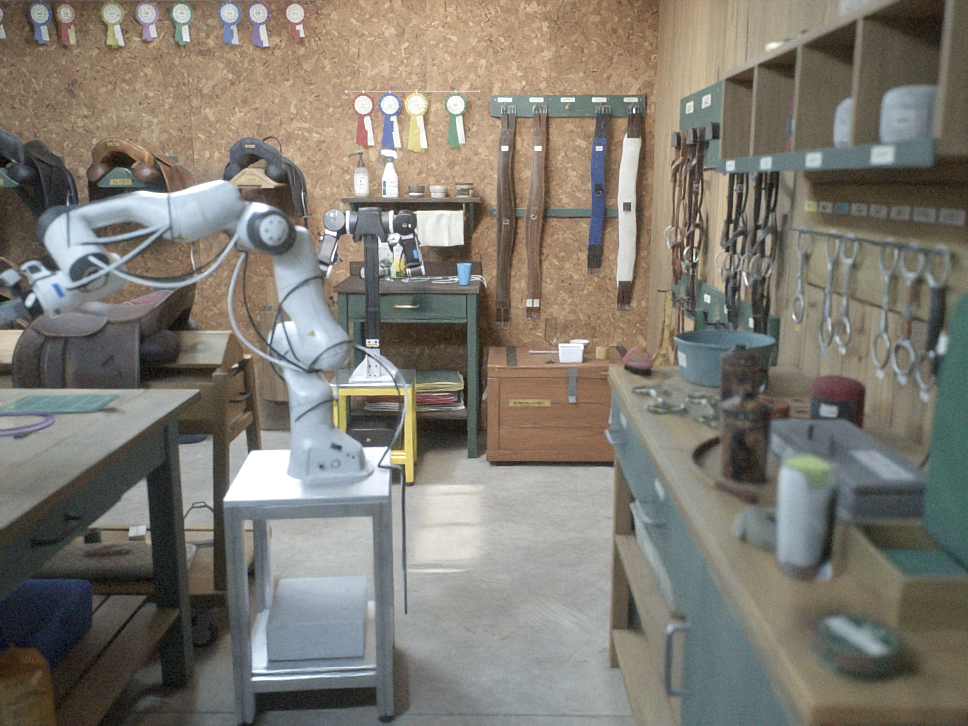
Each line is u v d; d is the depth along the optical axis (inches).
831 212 80.38
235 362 105.14
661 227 168.57
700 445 62.75
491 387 162.00
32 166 162.76
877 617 39.16
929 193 62.09
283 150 177.92
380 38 173.46
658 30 172.47
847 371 78.56
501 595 113.88
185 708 89.40
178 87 175.80
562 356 163.19
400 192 179.24
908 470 50.79
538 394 162.39
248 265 182.56
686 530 54.72
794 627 38.28
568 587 116.14
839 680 34.21
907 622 38.00
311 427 86.02
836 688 33.67
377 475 87.85
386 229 151.05
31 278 73.78
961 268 57.77
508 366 161.45
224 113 176.66
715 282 126.45
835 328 77.62
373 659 87.58
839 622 36.64
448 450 175.42
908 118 50.32
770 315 99.15
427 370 182.67
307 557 125.38
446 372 180.74
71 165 179.06
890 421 69.95
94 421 79.96
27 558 60.82
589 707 89.61
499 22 172.57
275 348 86.73
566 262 181.55
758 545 46.39
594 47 173.25
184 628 92.56
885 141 51.94
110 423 79.25
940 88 43.74
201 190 76.31
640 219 179.65
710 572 48.44
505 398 162.62
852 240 70.75
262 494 82.49
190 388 99.45
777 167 68.32
